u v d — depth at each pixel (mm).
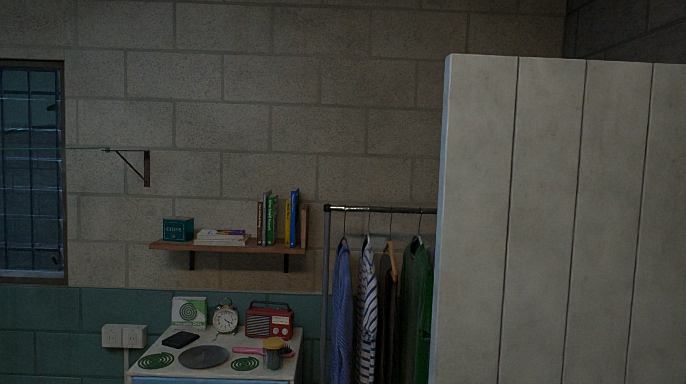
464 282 699
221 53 1804
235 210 1856
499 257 698
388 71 1814
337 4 1792
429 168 1849
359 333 1722
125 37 1794
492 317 706
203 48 1800
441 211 693
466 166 683
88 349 1901
